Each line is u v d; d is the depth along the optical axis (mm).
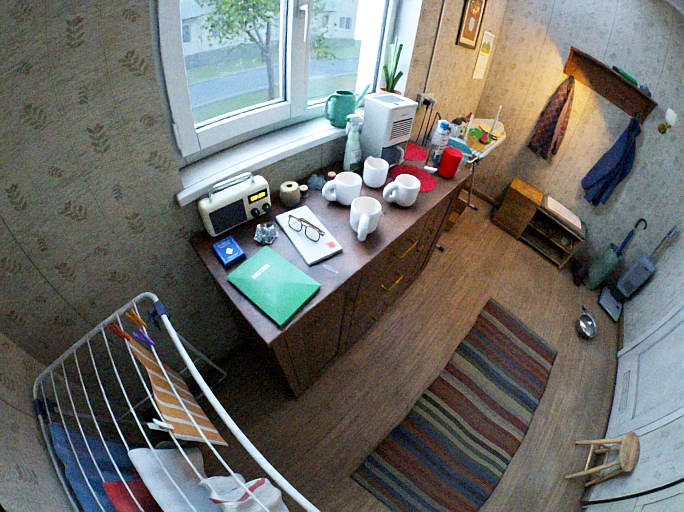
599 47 1027
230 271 676
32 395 254
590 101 1356
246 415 1106
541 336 1563
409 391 1291
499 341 1523
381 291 1162
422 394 1274
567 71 1358
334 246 761
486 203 2588
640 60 790
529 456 999
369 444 1085
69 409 401
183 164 709
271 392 1211
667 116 781
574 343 1522
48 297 385
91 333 427
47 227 337
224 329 1161
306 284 665
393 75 1079
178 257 752
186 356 461
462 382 1330
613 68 975
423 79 1234
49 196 317
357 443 1084
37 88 175
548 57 1416
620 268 1734
